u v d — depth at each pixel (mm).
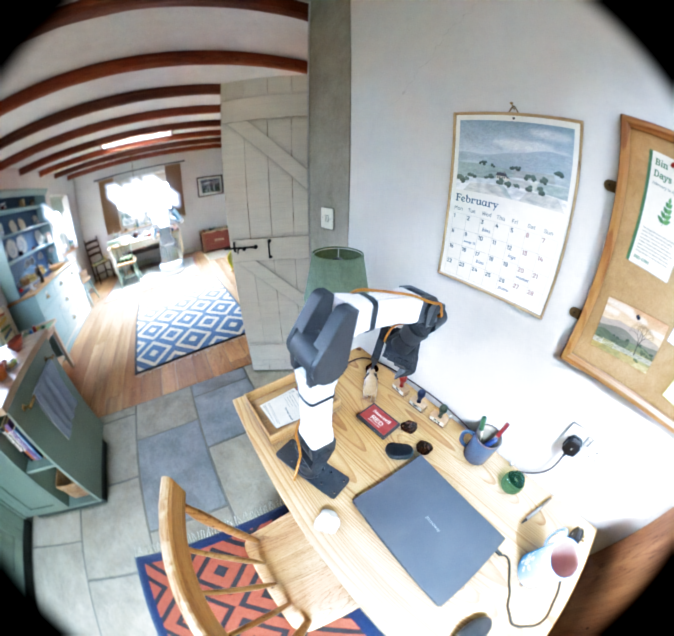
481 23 232
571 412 377
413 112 504
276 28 820
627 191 187
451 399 703
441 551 344
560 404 402
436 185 547
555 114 244
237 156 1153
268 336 1776
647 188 150
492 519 397
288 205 1332
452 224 544
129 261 3442
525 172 350
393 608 260
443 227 575
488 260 494
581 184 266
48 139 1023
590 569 193
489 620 176
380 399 777
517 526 360
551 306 395
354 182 788
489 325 542
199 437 1356
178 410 1522
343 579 326
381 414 706
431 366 745
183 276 3860
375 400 774
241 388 1764
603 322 291
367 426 676
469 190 473
